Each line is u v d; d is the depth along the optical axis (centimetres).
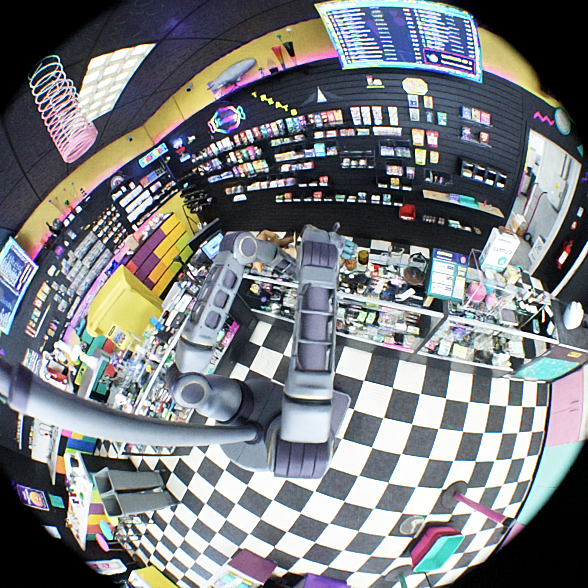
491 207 118.7
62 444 94.8
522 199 197.1
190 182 309.7
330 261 45.3
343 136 160.7
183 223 372.3
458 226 156.7
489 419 82.6
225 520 95.0
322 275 44.2
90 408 12.6
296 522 88.0
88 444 146.3
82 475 57.1
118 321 178.0
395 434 120.8
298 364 36.5
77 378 166.7
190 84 135.5
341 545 58.7
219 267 58.1
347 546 56.1
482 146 80.2
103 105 63.4
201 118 187.0
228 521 94.1
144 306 202.2
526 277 128.7
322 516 88.1
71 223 164.1
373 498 87.8
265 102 151.5
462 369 120.4
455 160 114.1
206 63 102.5
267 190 272.7
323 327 40.9
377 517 72.1
